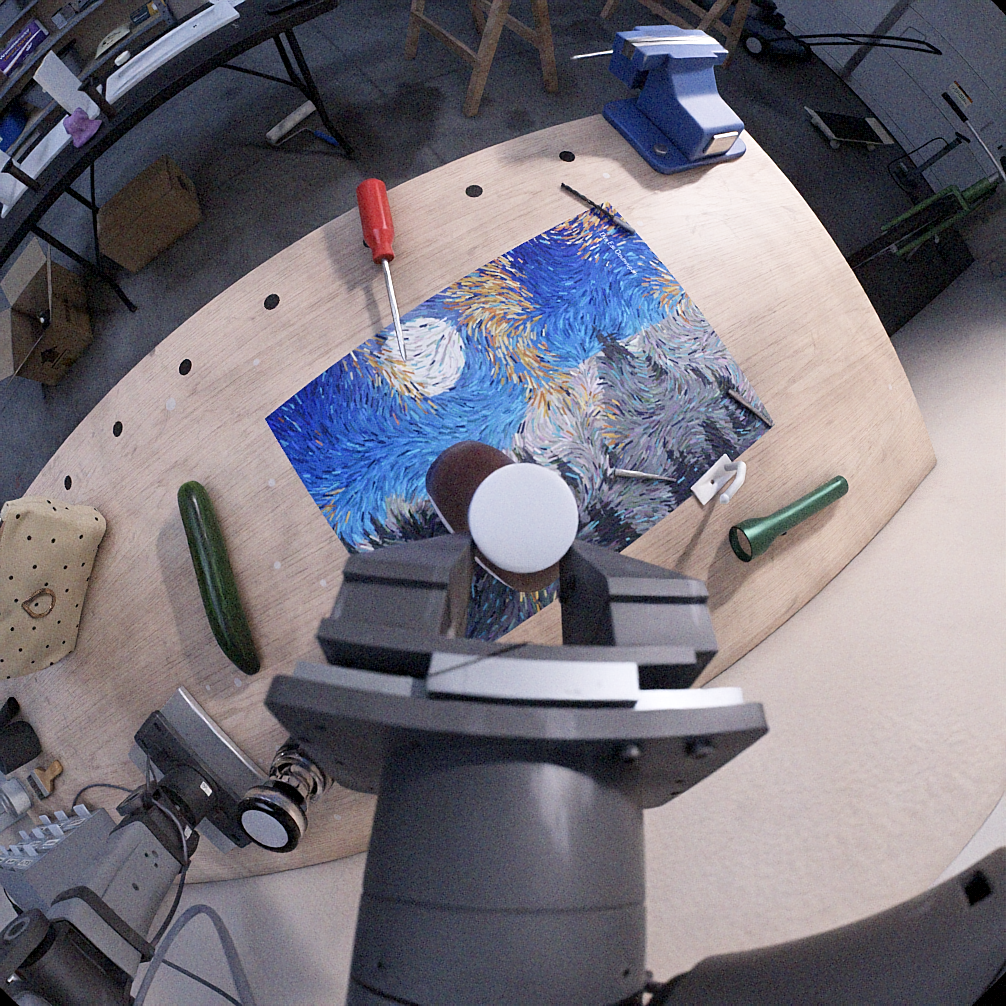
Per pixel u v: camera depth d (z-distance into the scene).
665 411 0.407
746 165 0.417
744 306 0.412
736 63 1.347
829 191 1.340
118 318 1.257
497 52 1.311
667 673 0.086
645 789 0.097
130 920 0.118
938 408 0.538
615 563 0.125
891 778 0.162
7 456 1.229
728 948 0.129
